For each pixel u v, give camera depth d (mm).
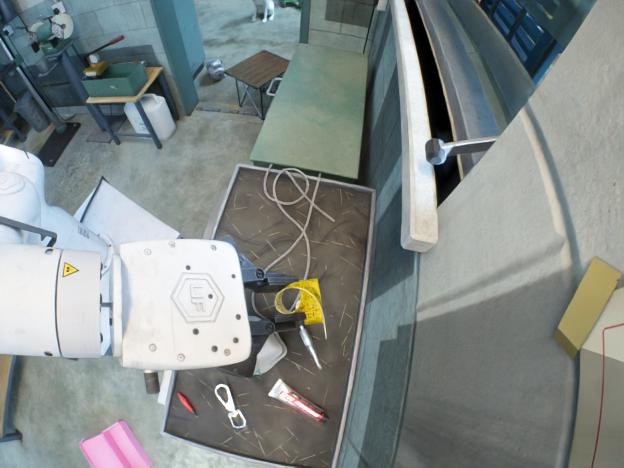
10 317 94
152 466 1023
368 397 354
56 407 1061
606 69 66
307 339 476
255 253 552
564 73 97
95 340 131
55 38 1006
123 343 142
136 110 1592
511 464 87
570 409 69
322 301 520
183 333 170
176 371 442
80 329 123
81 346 126
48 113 1627
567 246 98
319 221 588
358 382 426
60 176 1717
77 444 992
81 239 473
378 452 254
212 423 414
